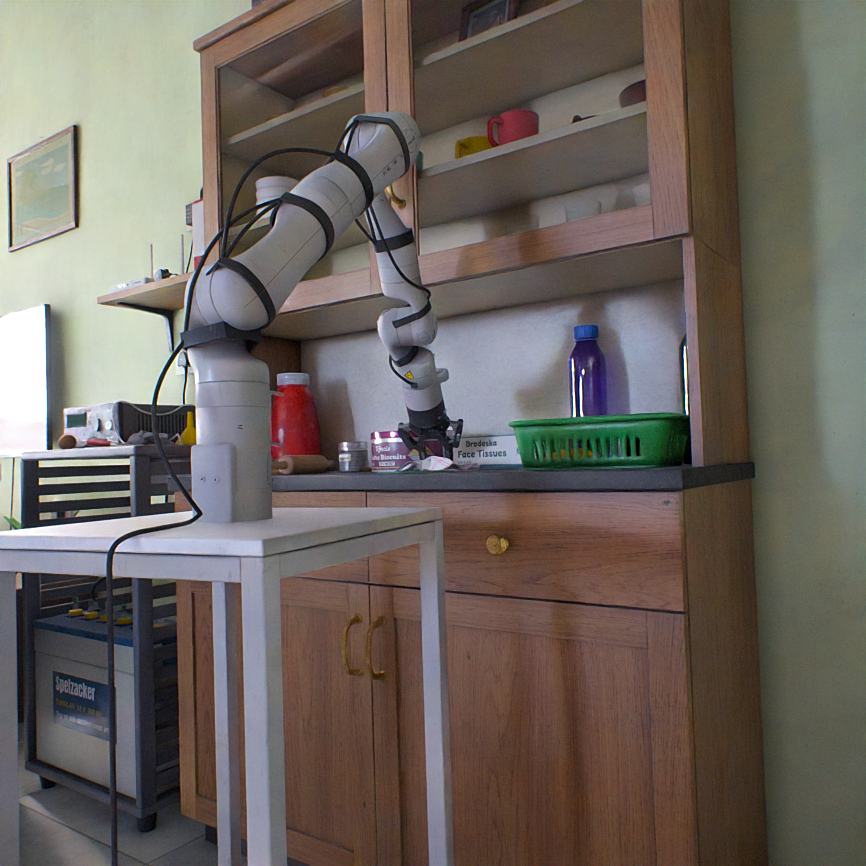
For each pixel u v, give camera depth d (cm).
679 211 118.5
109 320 266.7
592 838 116.3
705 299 122.9
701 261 122.0
